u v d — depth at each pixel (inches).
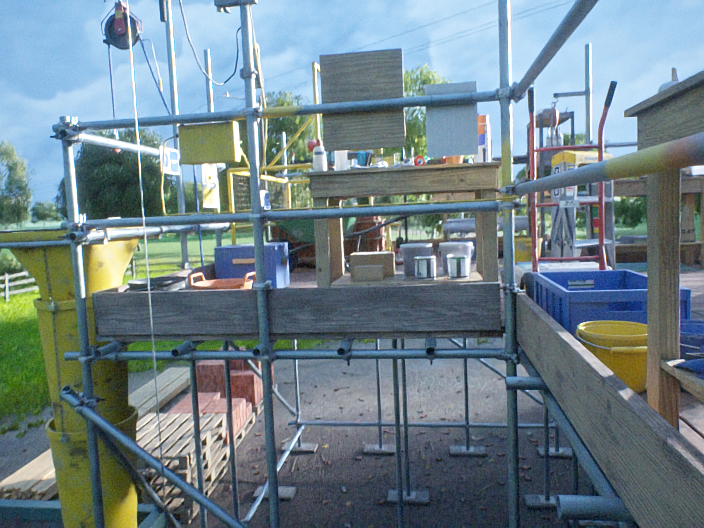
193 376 163.07
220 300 109.41
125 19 159.40
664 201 48.15
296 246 226.16
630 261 196.88
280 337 109.24
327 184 109.79
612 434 46.82
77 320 112.43
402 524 185.46
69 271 121.50
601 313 74.73
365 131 104.49
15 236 120.60
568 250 142.78
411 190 107.47
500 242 260.25
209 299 109.73
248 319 108.90
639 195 178.72
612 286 95.64
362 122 104.42
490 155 109.37
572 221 141.55
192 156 109.93
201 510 166.45
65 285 122.75
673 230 48.25
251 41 102.80
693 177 172.92
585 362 54.52
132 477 134.90
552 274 96.94
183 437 238.70
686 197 186.71
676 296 48.70
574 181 58.22
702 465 32.20
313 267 241.09
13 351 543.80
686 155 32.38
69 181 109.93
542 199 209.20
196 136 109.45
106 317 113.39
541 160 208.02
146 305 111.84
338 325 106.34
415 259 113.18
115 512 130.61
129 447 109.91
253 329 108.93
